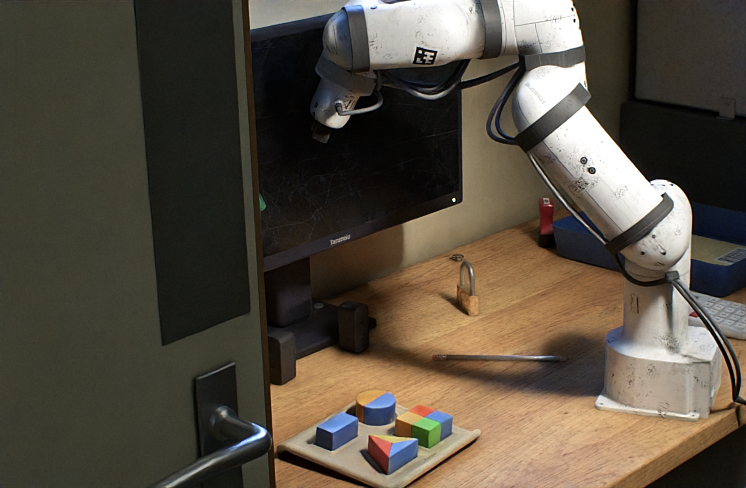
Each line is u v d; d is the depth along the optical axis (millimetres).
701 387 1808
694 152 2643
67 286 1021
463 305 2191
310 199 1953
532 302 2216
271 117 1872
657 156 2702
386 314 2188
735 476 2069
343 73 1804
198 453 1149
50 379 1026
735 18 2534
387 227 2077
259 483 1209
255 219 1144
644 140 2713
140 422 1097
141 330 1079
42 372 1019
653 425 1807
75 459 1057
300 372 1994
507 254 2427
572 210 1707
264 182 1887
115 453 1084
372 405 1789
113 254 1046
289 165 1912
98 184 1023
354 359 2031
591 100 2666
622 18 2683
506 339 2082
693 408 1820
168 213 1075
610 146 1673
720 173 2617
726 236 2447
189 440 1139
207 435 1145
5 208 970
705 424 1806
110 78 1013
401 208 2089
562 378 1949
